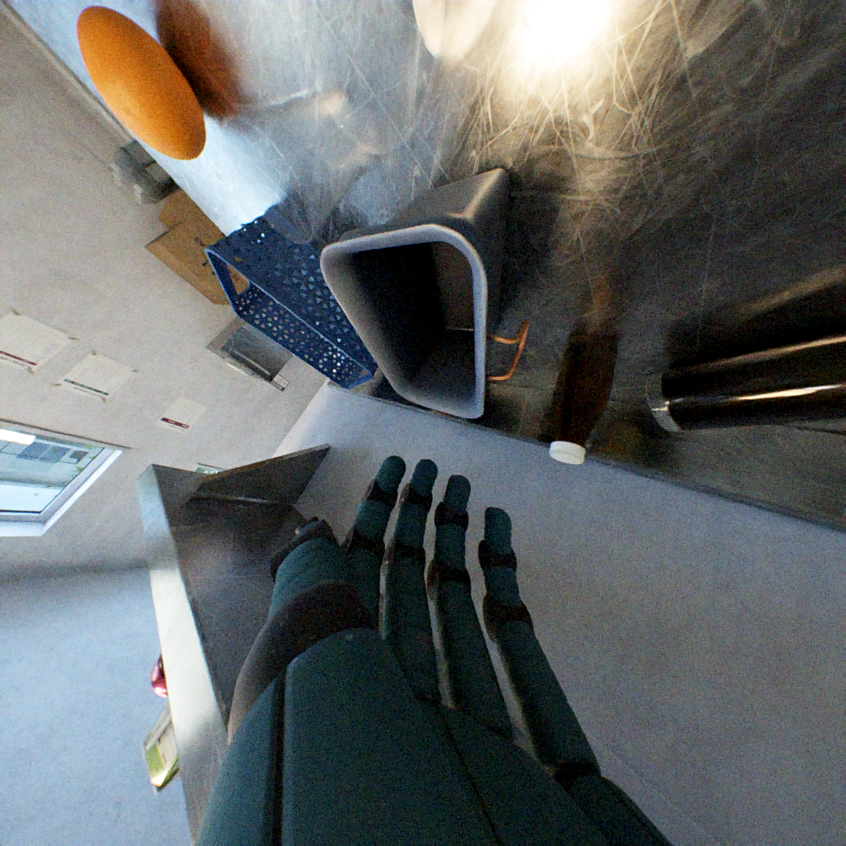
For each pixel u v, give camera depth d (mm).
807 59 91
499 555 88
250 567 239
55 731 943
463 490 105
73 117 1155
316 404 651
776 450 221
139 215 1397
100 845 780
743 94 102
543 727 52
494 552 88
